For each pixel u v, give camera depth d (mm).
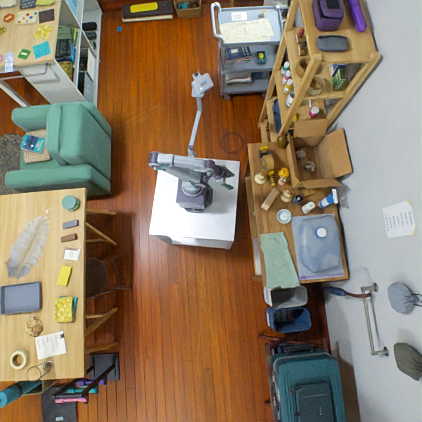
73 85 2272
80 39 2440
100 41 2961
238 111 2800
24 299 1685
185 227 1779
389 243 1338
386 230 1353
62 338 1641
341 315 1951
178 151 2700
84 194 1837
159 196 1818
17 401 2215
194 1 2969
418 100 1064
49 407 2191
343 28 1283
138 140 2718
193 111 2792
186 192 1577
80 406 2220
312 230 1708
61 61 2328
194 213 1798
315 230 1715
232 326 2375
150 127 2749
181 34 2990
